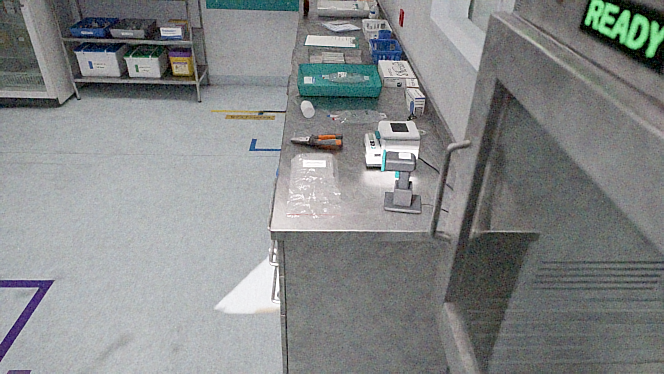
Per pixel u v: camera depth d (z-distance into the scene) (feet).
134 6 13.672
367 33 9.126
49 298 7.204
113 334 6.682
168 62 14.616
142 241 8.417
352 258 4.390
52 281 7.505
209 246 8.371
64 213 9.027
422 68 7.077
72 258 7.975
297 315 4.792
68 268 7.769
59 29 12.512
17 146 11.167
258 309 7.175
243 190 9.935
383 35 8.686
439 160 5.309
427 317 4.881
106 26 13.535
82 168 10.439
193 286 7.531
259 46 14.446
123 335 6.674
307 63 7.469
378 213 4.398
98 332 6.702
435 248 4.360
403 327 4.954
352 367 5.297
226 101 13.931
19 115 12.598
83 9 13.666
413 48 7.739
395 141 4.944
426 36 6.846
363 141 5.636
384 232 4.189
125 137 11.761
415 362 5.290
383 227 4.219
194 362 6.344
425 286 4.629
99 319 6.899
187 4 12.280
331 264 4.422
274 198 4.559
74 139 11.570
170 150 11.283
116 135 11.833
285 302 4.717
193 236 8.589
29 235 8.440
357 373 5.362
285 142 5.538
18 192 9.562
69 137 11.649
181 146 11.473
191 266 7.919
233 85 15.050
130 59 13.220
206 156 11.103
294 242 4.257
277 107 13.698
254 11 13.872
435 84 6.306
